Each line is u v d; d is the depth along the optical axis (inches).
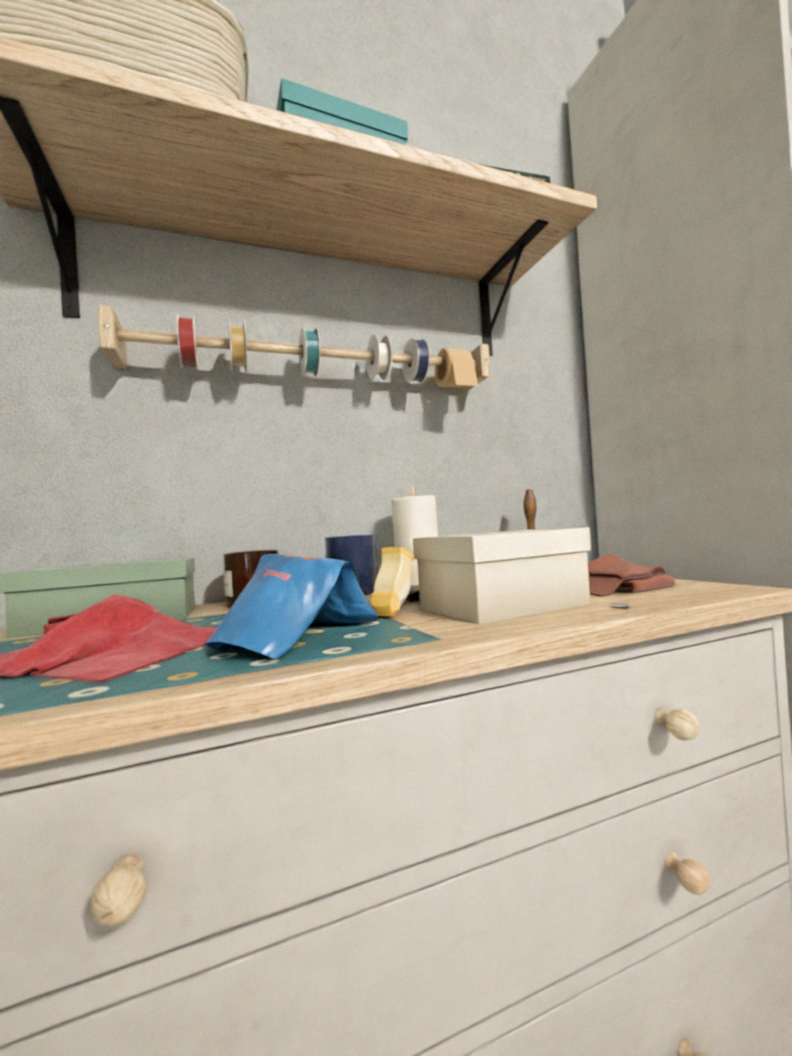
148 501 27.51
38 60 18.24
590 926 15.97
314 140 22.44
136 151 22.41
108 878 10.01
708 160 28.66
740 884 18.80
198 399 28.69
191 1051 11.40
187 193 25.30
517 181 26.53
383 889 13.33
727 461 28.64
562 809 15.69
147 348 27.74
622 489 36.37
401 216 28.26
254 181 24.76
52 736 10.12
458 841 14.23
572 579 19.13
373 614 18.07
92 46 19.87
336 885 12.82
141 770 11.19
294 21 31.64
